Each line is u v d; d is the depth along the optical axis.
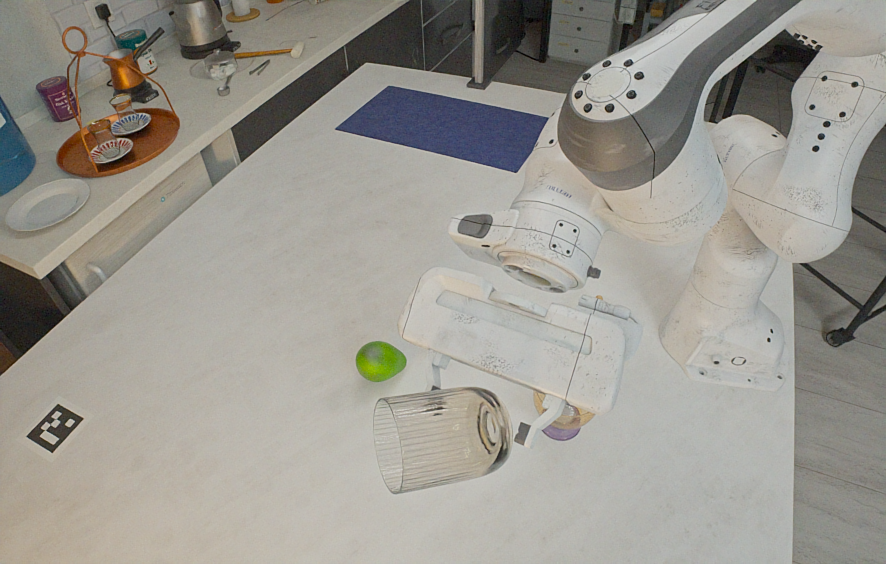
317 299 1.048
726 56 0.348
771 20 0.345
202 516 0.750
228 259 1.142
